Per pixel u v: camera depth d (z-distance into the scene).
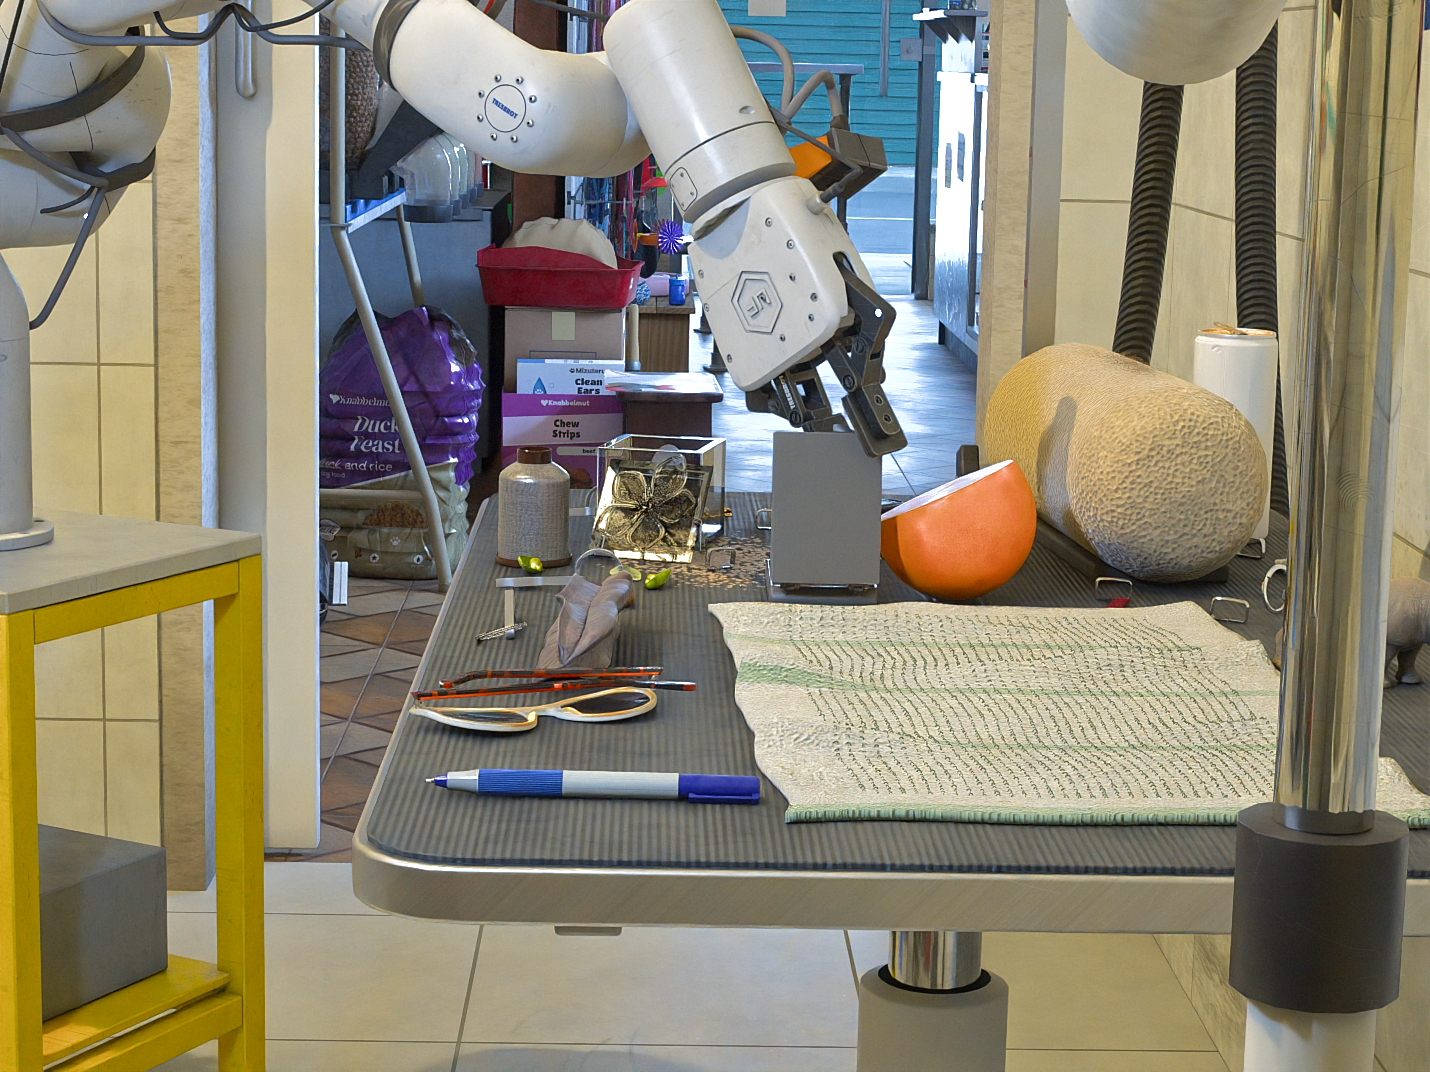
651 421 5.462
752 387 1.670
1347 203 0.762
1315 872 0.783
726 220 1.654
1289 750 0.793
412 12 1.691
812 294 1.621
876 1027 1.644
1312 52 2.394
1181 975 2.902
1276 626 1.646
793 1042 2.711
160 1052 2.113
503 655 1.520
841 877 1.137
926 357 9.068
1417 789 1.277
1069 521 1.786
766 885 1.136
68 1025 2.077
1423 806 1.221
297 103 3.141
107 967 2.139
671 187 1.672
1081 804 1.219
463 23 1.667
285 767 3.269
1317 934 0.785
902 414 7.582
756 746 1.295
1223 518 1.722
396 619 4.692
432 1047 2.675
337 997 2.810
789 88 1.699
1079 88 3.018
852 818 1.202
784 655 1.441
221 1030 2.180
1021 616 1.635
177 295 3.041
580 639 1.447
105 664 3.098
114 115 2.017
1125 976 2.930
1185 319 2.945
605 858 1.139
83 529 2.165
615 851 1.149
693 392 5.440
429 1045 2.680
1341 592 0.779
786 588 1.661
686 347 7.769
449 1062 2.636
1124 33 1.026
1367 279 0.764
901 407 7.736
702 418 5.467
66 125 1.993
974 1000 1.633
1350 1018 0.797
